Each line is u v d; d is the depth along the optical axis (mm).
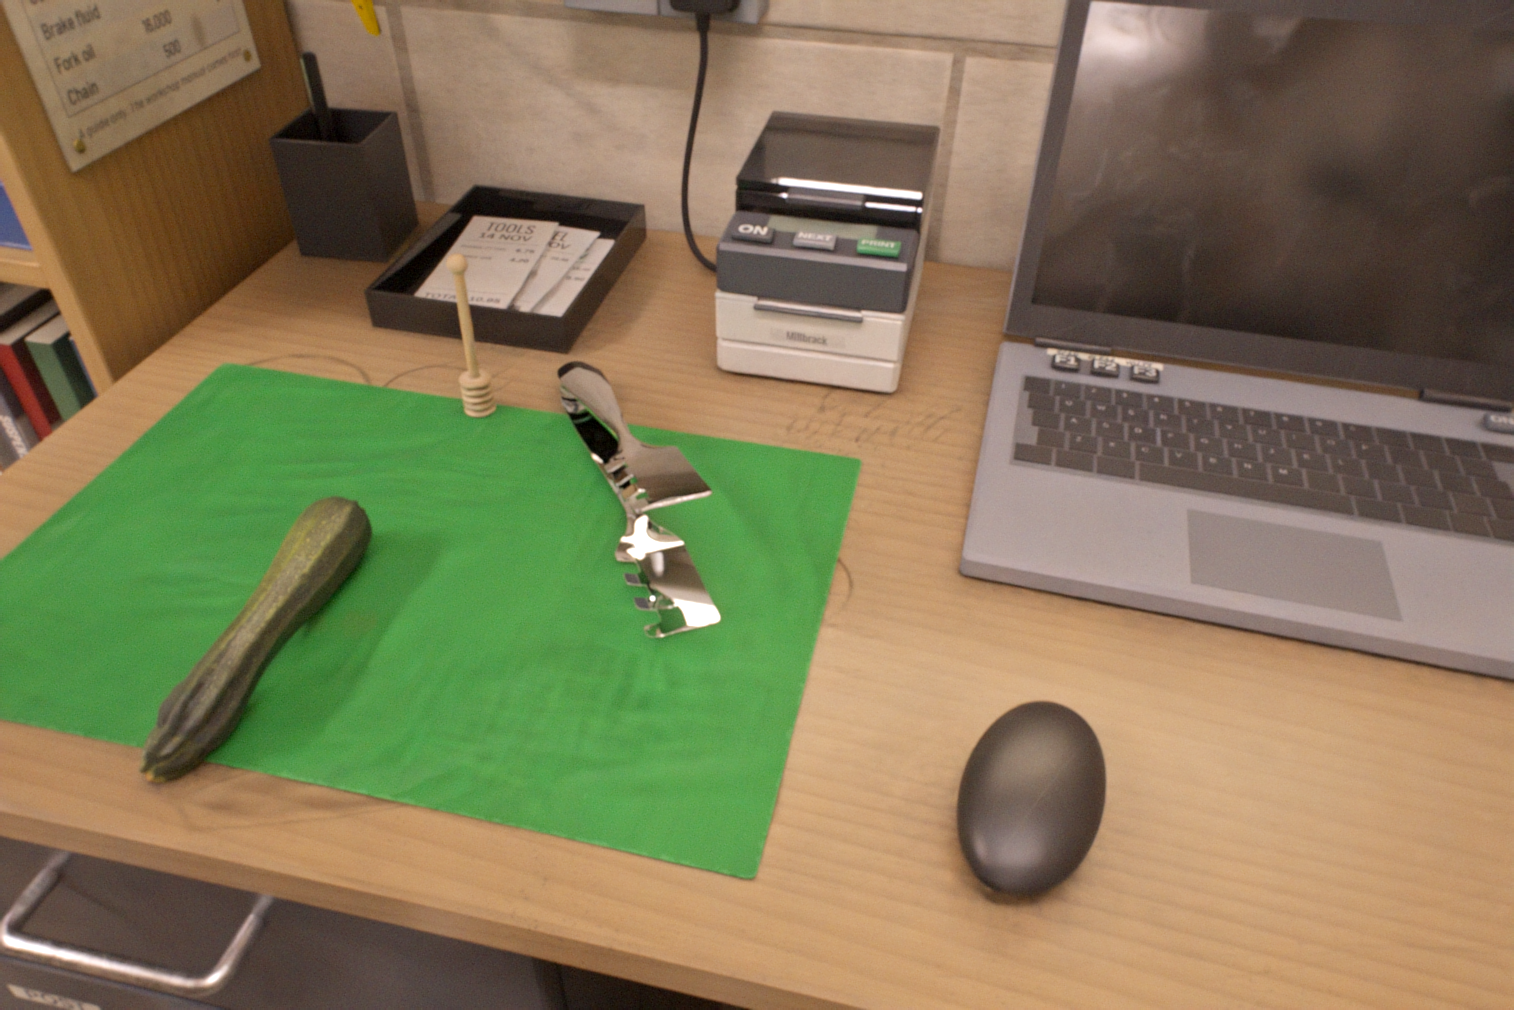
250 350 773
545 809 484
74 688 535
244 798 488
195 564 602
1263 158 674
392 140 866
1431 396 701
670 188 923
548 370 759
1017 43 792
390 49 906
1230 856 472
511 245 877
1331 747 517
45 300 882
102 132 724
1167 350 734
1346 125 656
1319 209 678
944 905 452
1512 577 581
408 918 464
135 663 547
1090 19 667
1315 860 471
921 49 810
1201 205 693
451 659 551
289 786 493
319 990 563
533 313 810
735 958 433
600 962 449
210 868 477
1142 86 674
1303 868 468
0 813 488
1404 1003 425
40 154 683
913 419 719
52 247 704
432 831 476
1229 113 669
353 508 586
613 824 478
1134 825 483
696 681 541
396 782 494
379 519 633
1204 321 721
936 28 797
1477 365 692
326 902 472
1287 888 461
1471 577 581
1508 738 523
